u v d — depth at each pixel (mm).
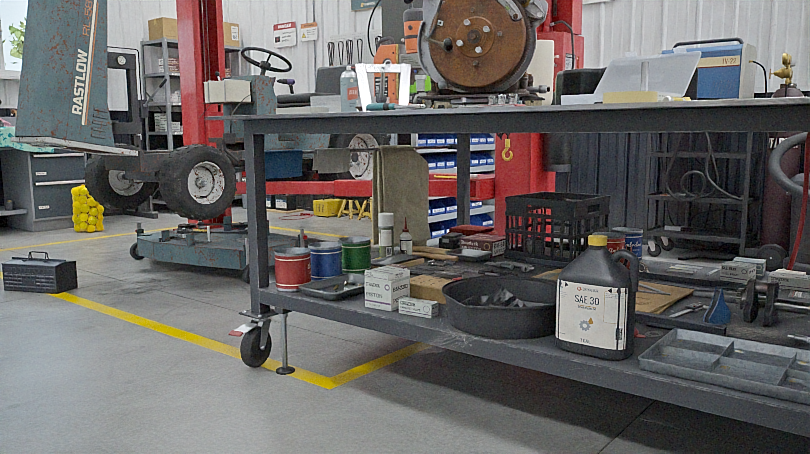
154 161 3485
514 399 2100
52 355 2548
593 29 4981
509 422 1935
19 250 4850
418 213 3084
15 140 3252
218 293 3511
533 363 1684
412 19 2654
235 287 3645
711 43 4480
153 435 1868
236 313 3121
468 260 2809
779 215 3989
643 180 4875
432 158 4948
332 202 6599
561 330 1668
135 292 3546
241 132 4110
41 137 3070
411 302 2001
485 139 5424
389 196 2993
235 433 1877
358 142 4412
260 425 1927
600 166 5069
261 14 7319
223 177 3495
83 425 1935
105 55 3222
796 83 3927
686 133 4647
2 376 2331
